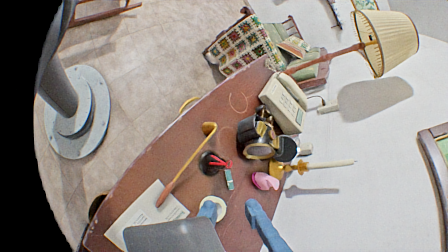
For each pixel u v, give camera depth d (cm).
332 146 54.5
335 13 160.9
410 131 36.4
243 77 43.6
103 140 38.0
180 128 23.7
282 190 47.2
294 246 28.8
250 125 32.5
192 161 24.1
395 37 37.9
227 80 37.5
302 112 58.5
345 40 193.9
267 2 192.3
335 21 180.6
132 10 51.1
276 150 36.3
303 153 58.1
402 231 16.7
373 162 38.2
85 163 23.8
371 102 61.6
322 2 167.9
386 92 60.2
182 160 22.4
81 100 22.3
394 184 28.1
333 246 24.2
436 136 25.1
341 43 199.5
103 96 38.6
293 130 53.1
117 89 49.3
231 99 37.3
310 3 175.0
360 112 60.8
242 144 37.0
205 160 26.7
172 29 86.9
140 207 12.6
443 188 14.4
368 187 32.8
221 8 145.8
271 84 50.0
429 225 12.3
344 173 41.7
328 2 158.7
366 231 22.9
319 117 75.8
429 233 10.7
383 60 44.0
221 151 30.8
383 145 40.4
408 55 41.9
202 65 112.3
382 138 42.8
